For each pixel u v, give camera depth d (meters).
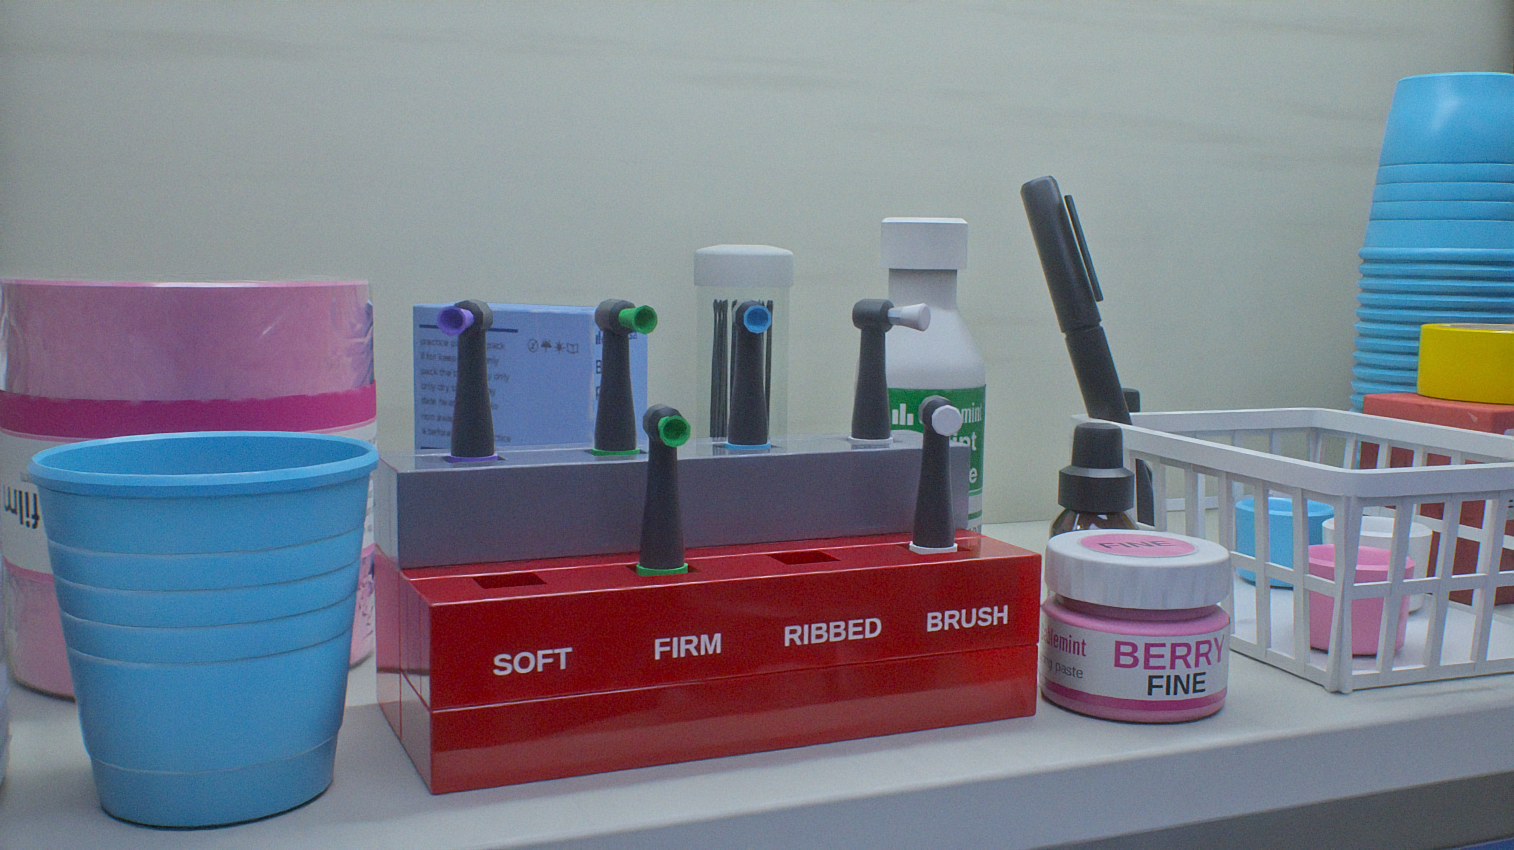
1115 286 0.628
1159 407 0.644
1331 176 0.666
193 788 0.285
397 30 0.506
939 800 0.321
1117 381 0.487
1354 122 0.667
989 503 0.616
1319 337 0.673
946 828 0.322
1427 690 0.392
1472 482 0.388
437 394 0.474
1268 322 0.661
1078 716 0.365
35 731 0.343
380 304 0.514
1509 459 0.454
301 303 0.369
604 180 0.539
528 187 0.529
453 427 0.351
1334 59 0.659
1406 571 0.408
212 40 0.484
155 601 0.275
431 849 0.281
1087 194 0.618
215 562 0.275
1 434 0.373
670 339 0.555
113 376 0.352
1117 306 0.630
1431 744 0.375
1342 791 0.365
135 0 0.474
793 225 0.569
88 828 0.288
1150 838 0.402
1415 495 0.384
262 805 0.291
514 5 0.520
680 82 0.546
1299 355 0.670
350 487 0.294
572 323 0.446
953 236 0.474
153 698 0.279
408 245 0.515
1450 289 0.563
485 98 0.520
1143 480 0.485
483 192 0.523
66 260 0.475
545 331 0.451
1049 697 0.375
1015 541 0.582
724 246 0.510
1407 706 0.377
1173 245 0.637
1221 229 0.646
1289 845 0.454
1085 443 0.433
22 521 0.366
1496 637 0.435
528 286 0.533
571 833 0.290
